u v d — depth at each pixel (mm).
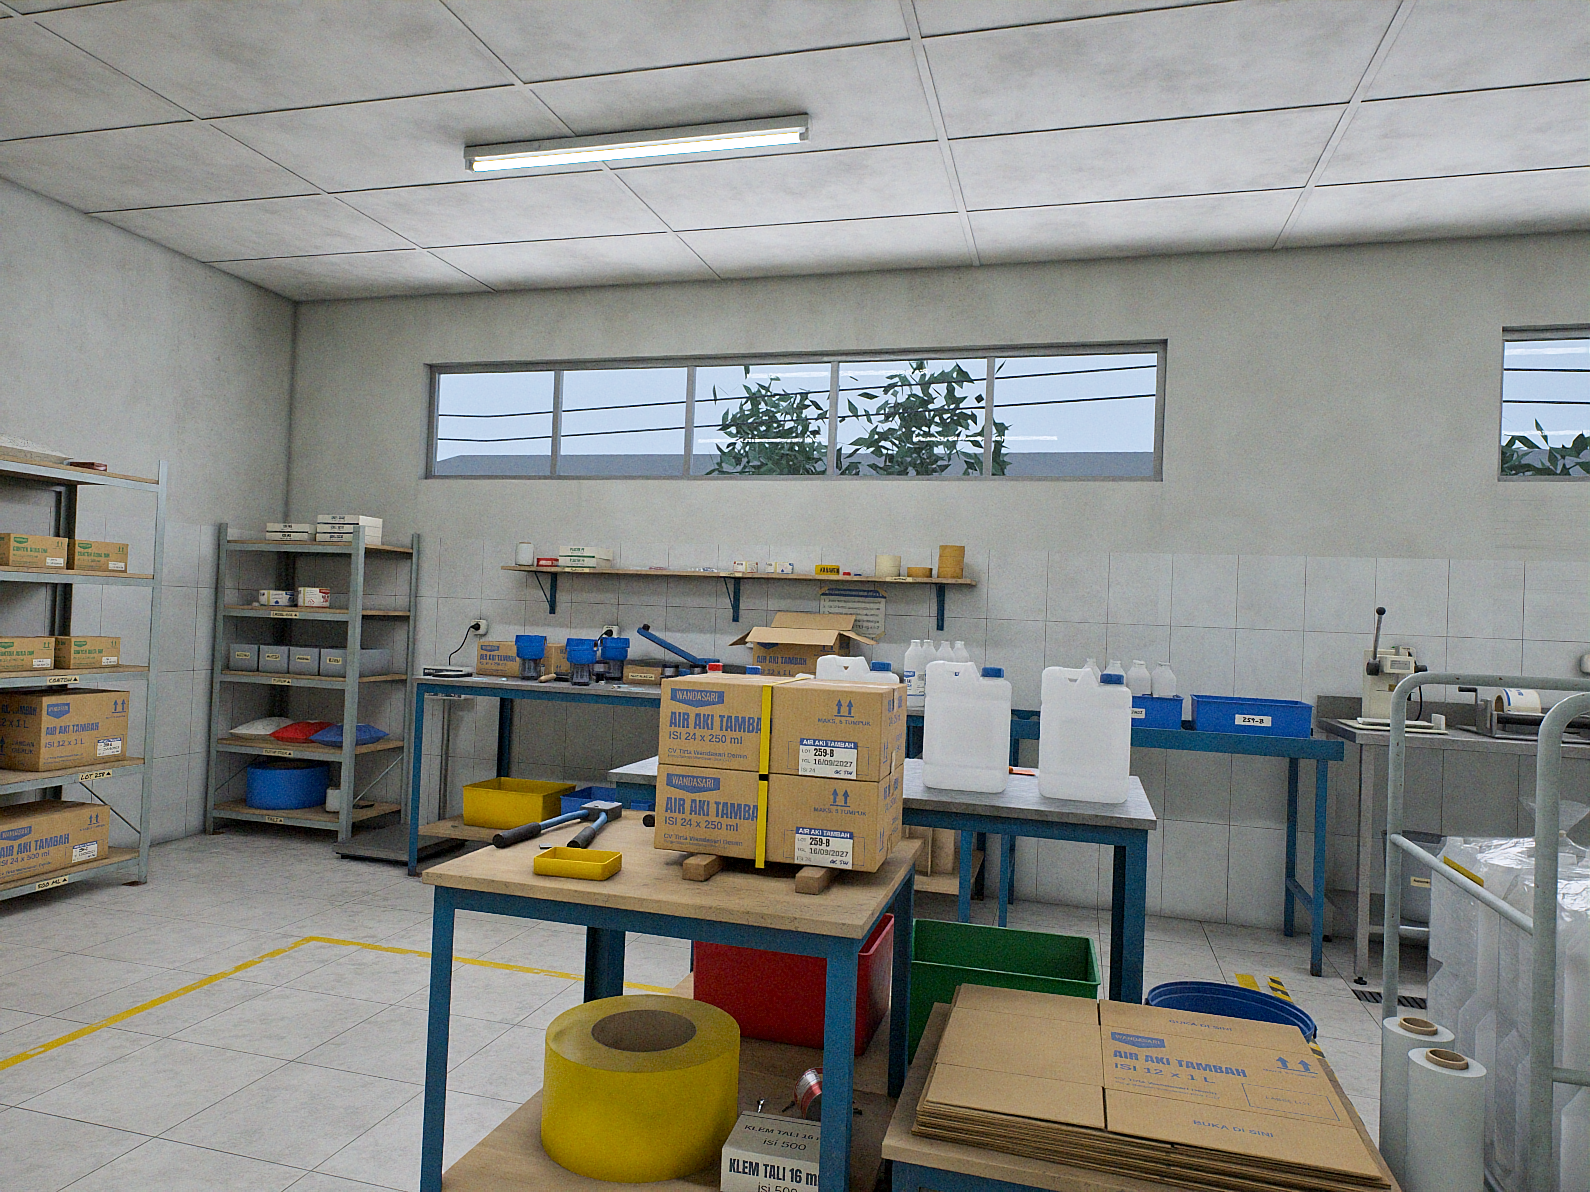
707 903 1618
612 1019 2051
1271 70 2881
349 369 5417
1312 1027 2321
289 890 4124
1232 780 4194
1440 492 4016
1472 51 2757
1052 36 2754
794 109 3202
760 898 1658
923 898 4376
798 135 3238
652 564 4918
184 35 2933
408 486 5300
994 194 3774
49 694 3856
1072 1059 1708
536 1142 1919
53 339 4241
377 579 5338
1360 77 2901
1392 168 3450
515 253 4615
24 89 3296
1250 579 4194
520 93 3175
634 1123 1797
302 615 4908
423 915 3863
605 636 4928
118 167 3867
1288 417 4171
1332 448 4124
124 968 3212
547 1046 1907
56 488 4253
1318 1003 3325
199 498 4962
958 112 3181
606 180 3789
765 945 1594
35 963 3229
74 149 3727
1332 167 3458
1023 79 2975
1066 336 4417
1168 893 4250
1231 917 4183
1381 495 4072
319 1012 2927
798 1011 2436
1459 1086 1598
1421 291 4052
